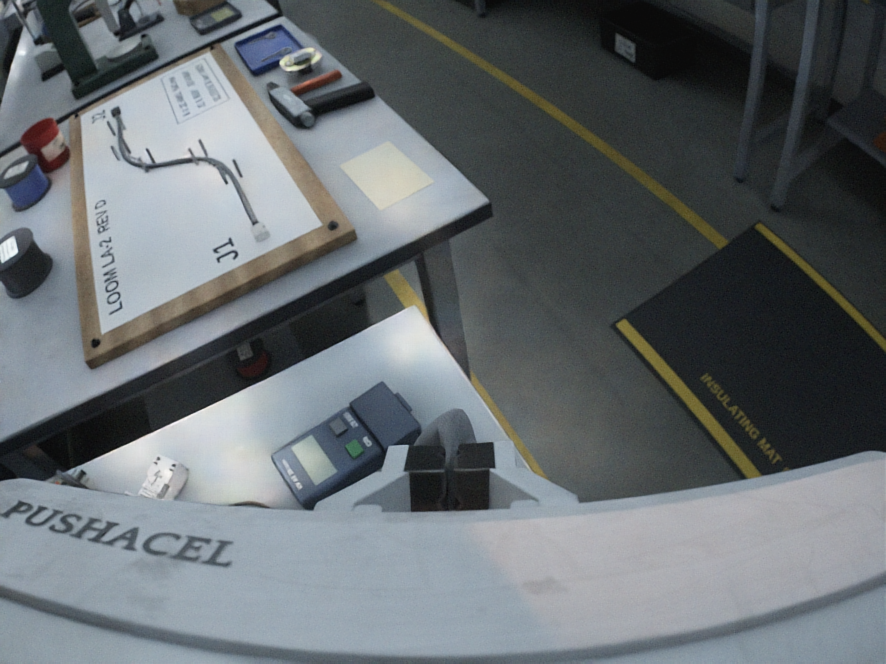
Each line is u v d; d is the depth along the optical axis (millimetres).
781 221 1596
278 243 731
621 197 1866
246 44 1214
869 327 1236
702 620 56
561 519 87
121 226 847
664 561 70
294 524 96
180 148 953
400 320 628
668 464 1240
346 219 730
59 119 1263
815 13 1120
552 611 66
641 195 1847
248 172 852
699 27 2348
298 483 498
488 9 3025
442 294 836
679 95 2152
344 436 520
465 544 85
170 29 1439
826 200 1585
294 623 71
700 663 51
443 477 130
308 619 71
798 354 1285
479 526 90
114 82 1295
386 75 2763
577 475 1302
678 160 1908
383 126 877
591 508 89
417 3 3275
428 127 2391
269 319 693
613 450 1315
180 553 88
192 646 69
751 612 54
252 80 1093
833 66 1621
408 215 733
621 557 74
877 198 1507
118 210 879
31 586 77
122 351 692
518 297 1713
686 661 52
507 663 60
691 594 61
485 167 2138
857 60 1550
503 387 1529
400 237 711
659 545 74
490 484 127
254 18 1323
